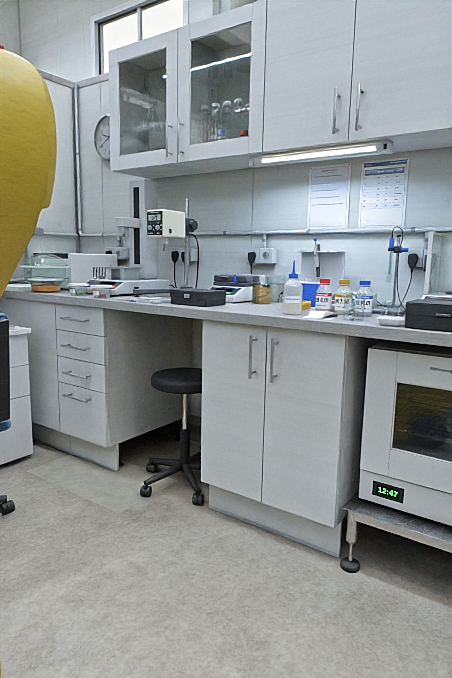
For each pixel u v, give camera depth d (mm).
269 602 1603
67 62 8063
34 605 1570
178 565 1786
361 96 1875
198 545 1912
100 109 3151
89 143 3249
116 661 1359
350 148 1969
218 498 2165
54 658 1366
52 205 3224
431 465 1609
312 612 1561
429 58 1723
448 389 1552
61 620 1508
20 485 2380
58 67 8206
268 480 1916
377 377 1678
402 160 2117
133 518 2100
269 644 1429
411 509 1676
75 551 1859
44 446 2867
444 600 1627
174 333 2805
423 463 1623
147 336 2627
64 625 1488
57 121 3185
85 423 2550
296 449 1824
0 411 1862
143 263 2728
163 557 1832
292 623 1513
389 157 2150
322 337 1706
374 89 1844
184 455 2386
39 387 2754
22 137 400
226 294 2248
